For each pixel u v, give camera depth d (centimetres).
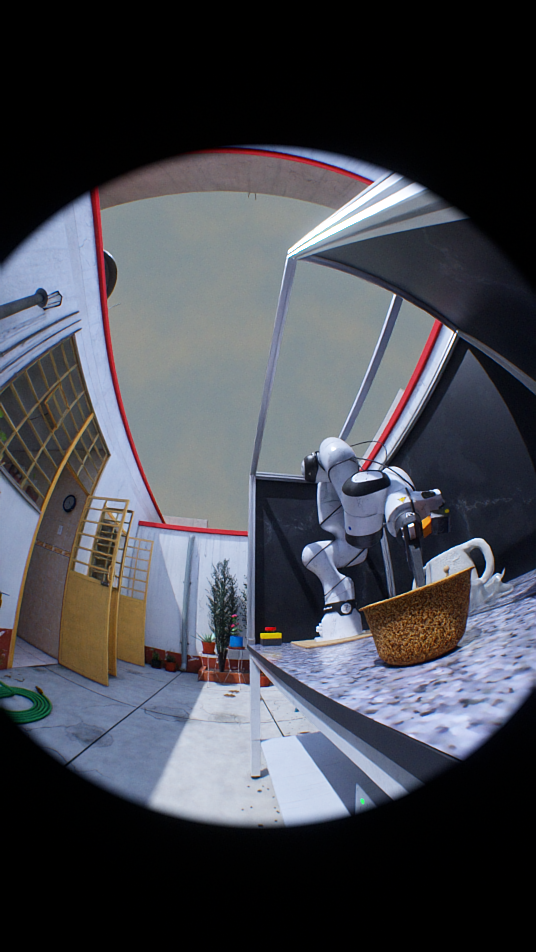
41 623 110.2
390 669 13.5
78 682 77.6
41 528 170.5
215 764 38.5
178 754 41.2
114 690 93.3
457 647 10.7
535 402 22.8
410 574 85.5
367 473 46.3
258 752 40.3
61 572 152.0
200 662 244.5
